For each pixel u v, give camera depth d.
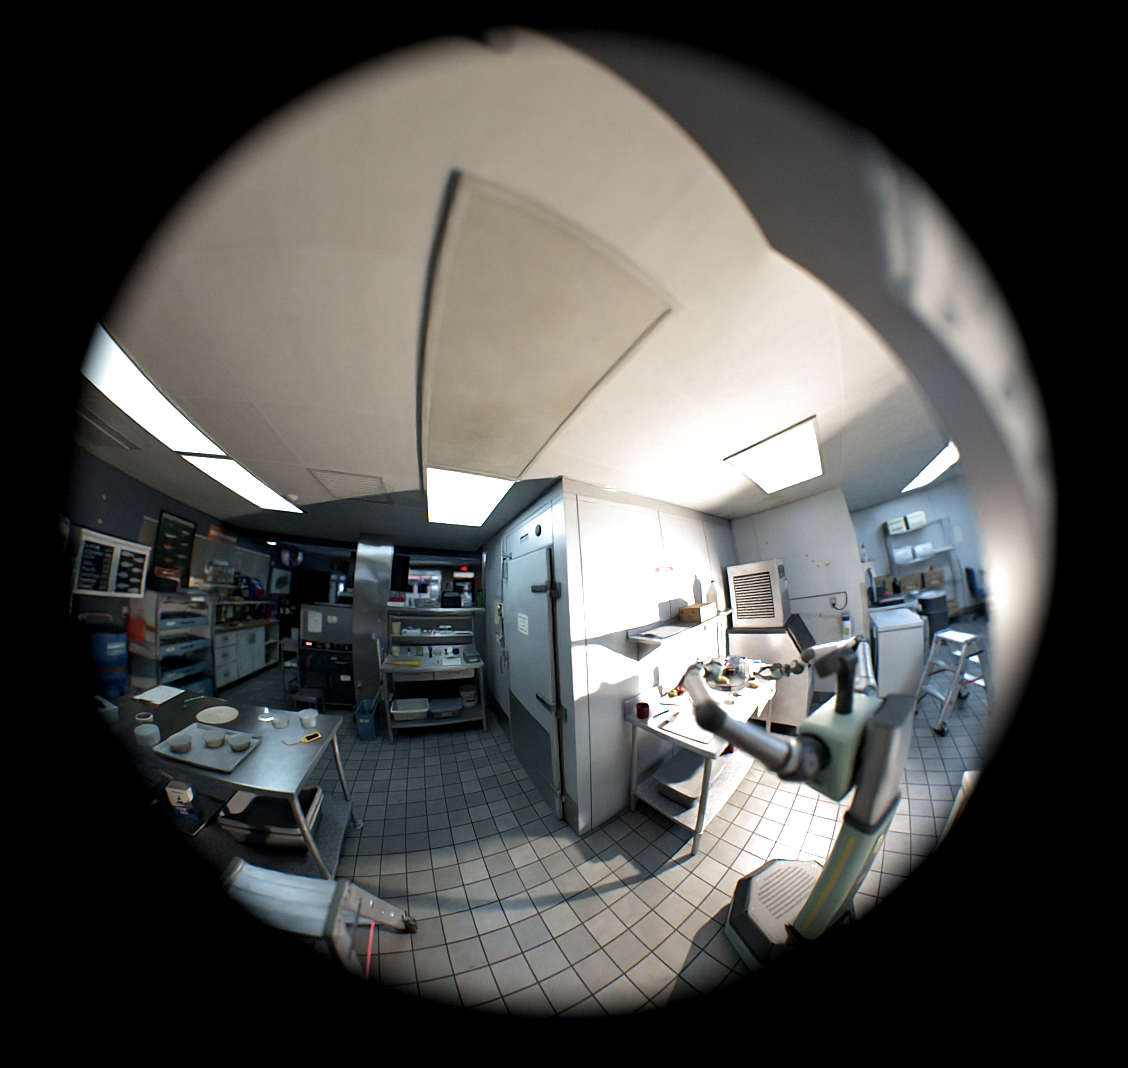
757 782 0.827
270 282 0.184
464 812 0.911
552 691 1.214
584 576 1.338
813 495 1.834
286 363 0.408
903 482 1.342
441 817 0.823
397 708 1.926
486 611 3.025
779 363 0.547
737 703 1.006
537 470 1.356
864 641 0.493
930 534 1.328
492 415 0.864
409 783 1.073
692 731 0.874
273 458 0.822
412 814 0.782
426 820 0.765
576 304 0.460
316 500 1.447
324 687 1.788
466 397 0.754
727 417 0.875
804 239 0.123
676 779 0.901
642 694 1.280
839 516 1.562
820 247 0.108
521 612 1.734
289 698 1.571
